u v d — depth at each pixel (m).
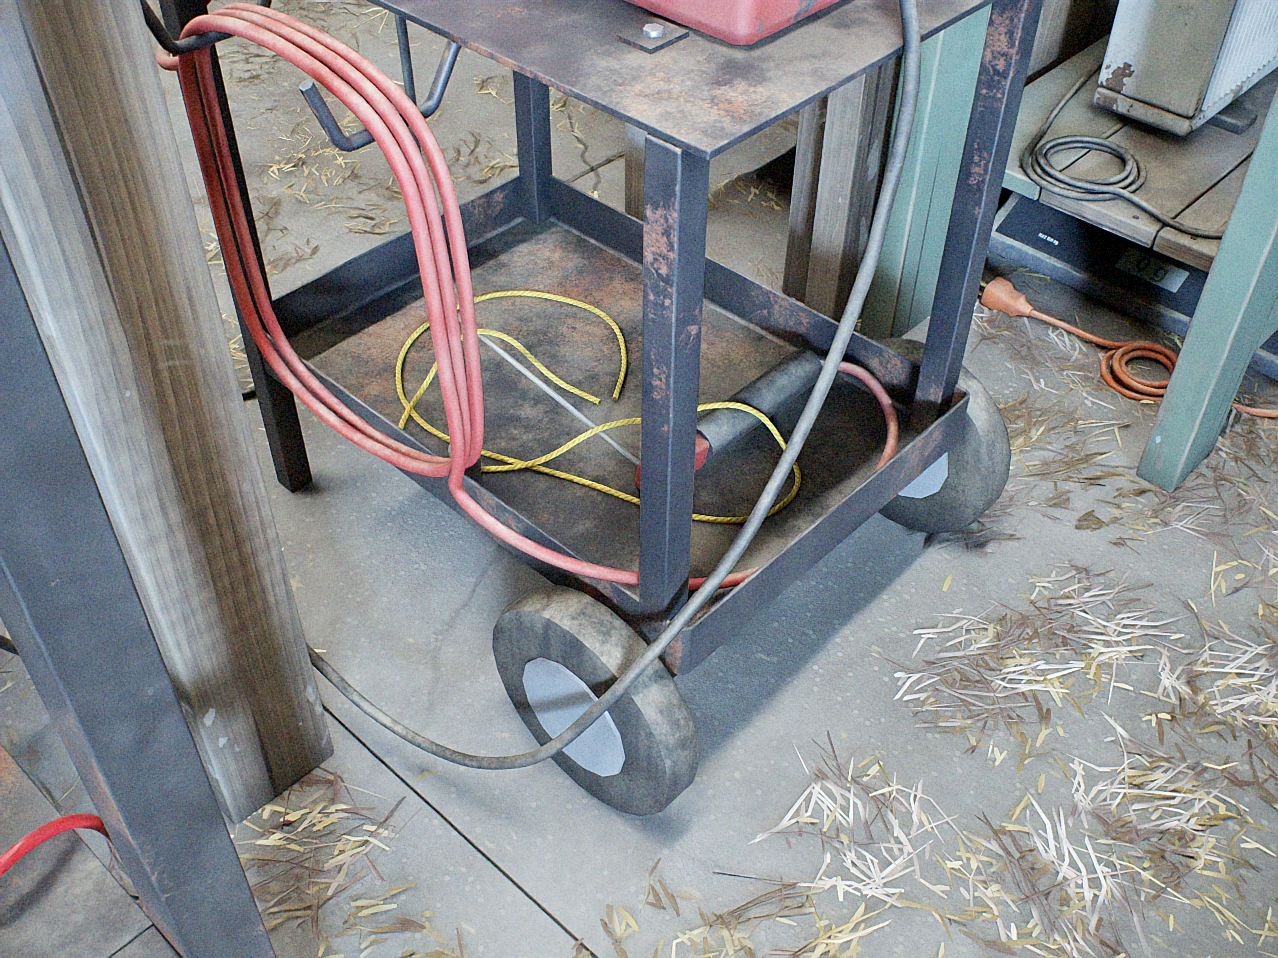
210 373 0.735
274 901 0.914
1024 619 1.104
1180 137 1.323
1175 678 1.065
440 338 0.753
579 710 0.905
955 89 1.210
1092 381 1.339
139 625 0.504
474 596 1.124
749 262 1.494
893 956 0.891
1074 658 1.079
